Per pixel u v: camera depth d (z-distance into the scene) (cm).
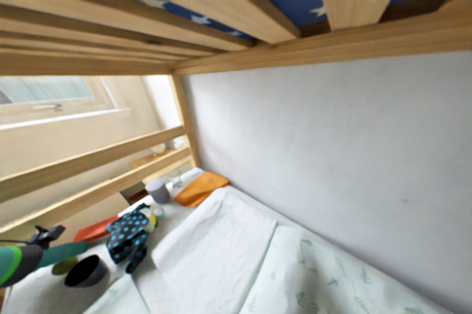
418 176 32.7
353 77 31.8
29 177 43.4
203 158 102.2
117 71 51.6
